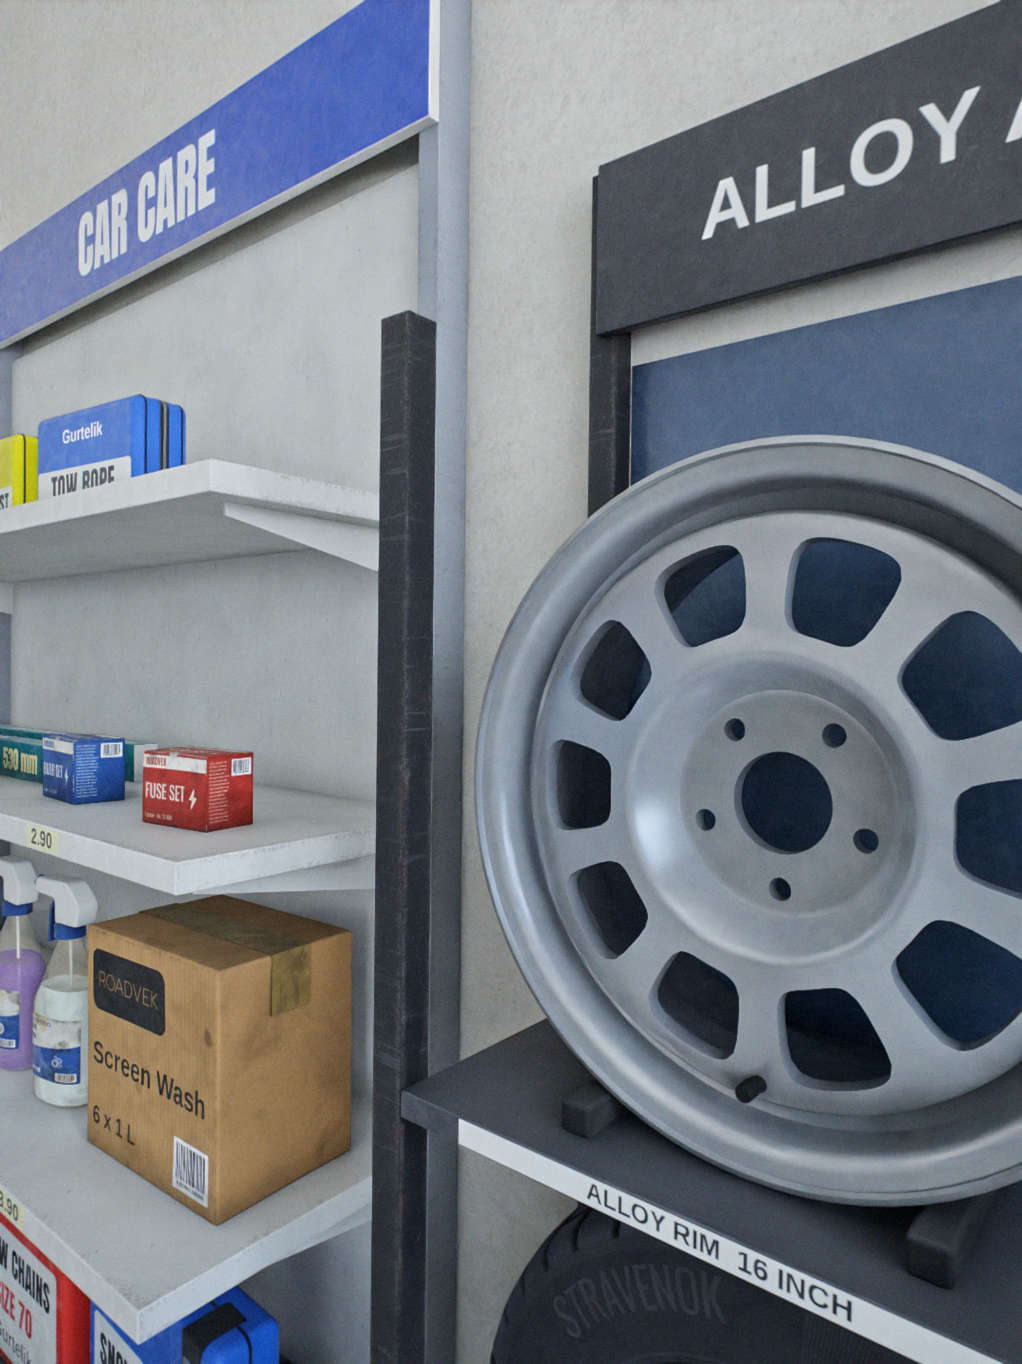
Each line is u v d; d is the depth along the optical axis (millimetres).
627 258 815
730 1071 554
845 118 690
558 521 921
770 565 534
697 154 770
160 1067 882
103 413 1032
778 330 771
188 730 1322
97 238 1401
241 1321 867
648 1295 608
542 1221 938
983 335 669
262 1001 861
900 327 707
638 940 592
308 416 1140
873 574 721
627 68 866
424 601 648
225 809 882
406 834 638
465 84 984
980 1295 436
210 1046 828
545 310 930
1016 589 480
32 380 1652
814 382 750
